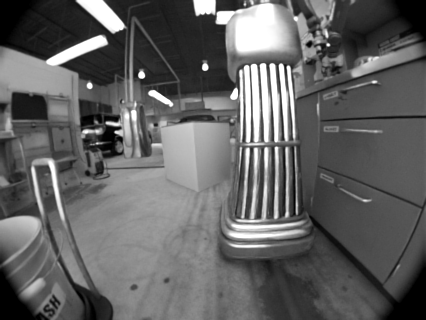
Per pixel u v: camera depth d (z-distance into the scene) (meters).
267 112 0.550
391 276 0.206
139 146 3.878
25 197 1.148
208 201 1.277
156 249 0.705
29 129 1.260
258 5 0.431
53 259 0.223
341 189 0.473
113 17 1.700
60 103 1.844
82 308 0.234
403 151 0.243
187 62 9.252
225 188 1.554
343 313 0.256
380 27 0.469
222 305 0.400
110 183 1.842
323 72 0.593
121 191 1.555
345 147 0.487
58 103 1.801
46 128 1.550
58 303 0.162
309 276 0.456
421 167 0.188
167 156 1.863
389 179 0.290
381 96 0.297
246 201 0.615
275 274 0.508
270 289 0.441
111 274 0.502
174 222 0.971
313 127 0.699
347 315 0.243
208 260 0.632
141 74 8.345
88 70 7.536
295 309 0.335
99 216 1.000
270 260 0.591
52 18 2.733
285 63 0.505
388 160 0.296
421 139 0.186
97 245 0.678
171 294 0.446
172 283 0.499
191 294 0.450
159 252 0.684
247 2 0.561
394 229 0.248
